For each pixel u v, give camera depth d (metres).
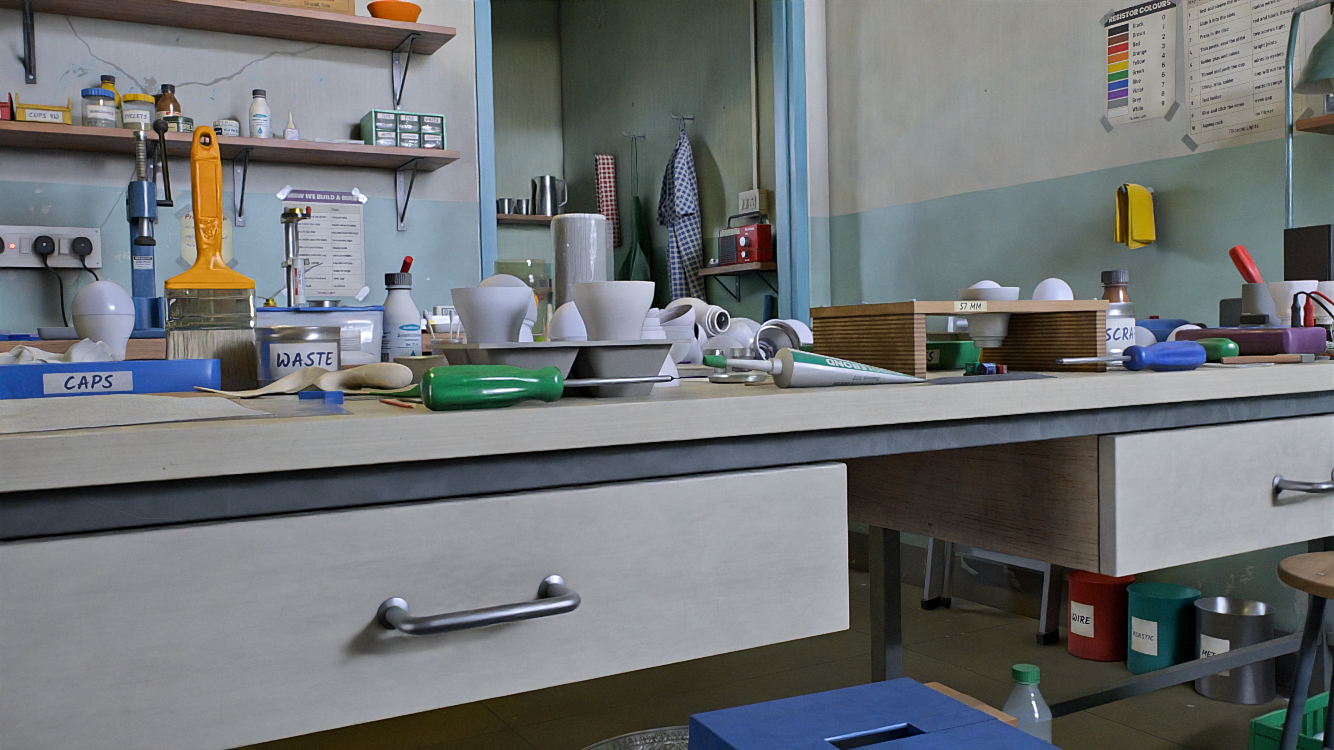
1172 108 2.545
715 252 4.341
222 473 0.540
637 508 0.674
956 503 1.057
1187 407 0.949
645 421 0.658
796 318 3.648
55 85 2.560
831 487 0.749
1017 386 0.814
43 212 2.553
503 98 5.442
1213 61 2.451
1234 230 2.423
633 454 0.679
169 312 0.939
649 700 2.374
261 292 2.796
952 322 3.113
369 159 2.802
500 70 5.432
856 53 3.536
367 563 0.592
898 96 3.369
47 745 0.519
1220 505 0.965
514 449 0.616
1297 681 1.406
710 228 4.368
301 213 2.280
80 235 2.554
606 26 5.114
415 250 2.992
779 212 3.690
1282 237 2.329
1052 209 2.864
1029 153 2.925
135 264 2.234
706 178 4.380
